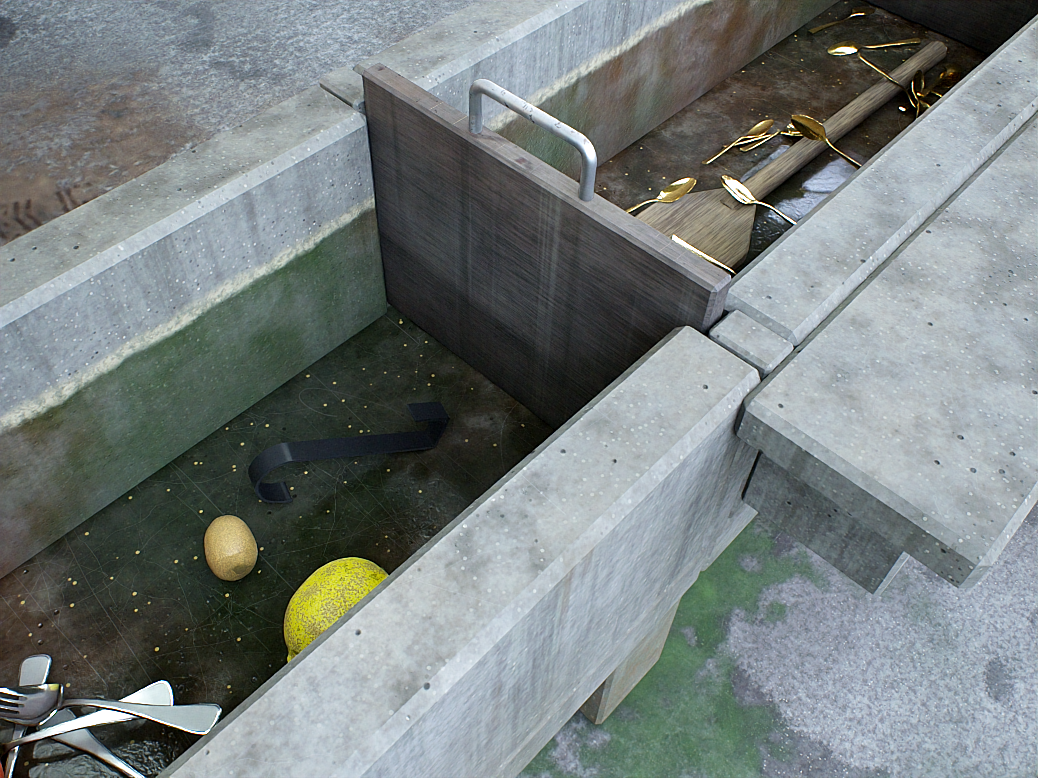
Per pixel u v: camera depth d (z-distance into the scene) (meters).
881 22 1.342
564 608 0.565
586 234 0.677
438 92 0.824
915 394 0.605
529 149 0.981
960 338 0.637
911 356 0.625
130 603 0.757
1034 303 0.660
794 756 1.091
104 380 0.723
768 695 1.135
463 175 0.743
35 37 1.972
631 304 0.686
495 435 0.870
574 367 0.788
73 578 0.769
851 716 1.122
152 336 0.735
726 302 0.659
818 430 0.585
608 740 1.096
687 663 1.157
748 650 1.170
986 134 0.782
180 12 2.048
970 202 0.726
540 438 0.871
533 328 0.799
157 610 0.753
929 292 0.664
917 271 0.677
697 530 0.733
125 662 0.726
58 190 1.672
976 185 0.740
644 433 0.580
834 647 1.176
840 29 1.327
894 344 0.632
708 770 1.078
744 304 0.653
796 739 1.103
